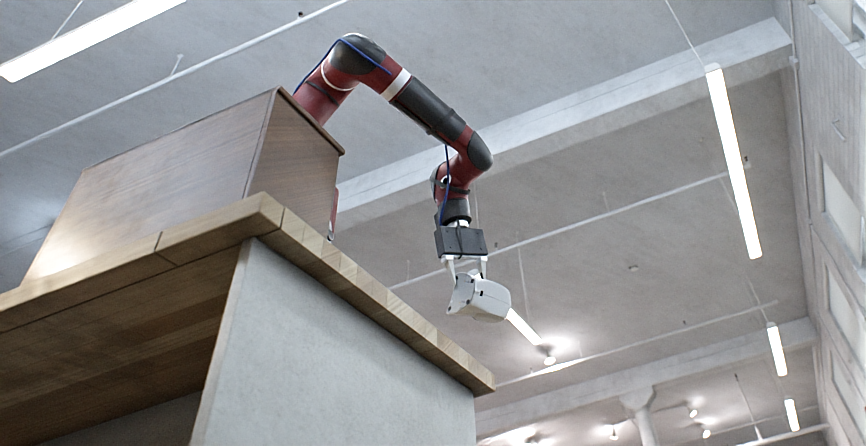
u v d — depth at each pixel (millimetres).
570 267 7287
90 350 982
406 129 5276
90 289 866
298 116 1071
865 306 5628
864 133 3937
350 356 935
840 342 7518
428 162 5375
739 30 4975
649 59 5078
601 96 5085
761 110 5728
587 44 4873
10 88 4436
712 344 9513
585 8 4620
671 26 4858
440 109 1439
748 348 9270
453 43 4686
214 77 4611
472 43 4711
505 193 6100
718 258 7614
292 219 859
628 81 5080
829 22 3880
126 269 844
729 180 6459
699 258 7550
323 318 906
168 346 1006
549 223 6576
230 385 695
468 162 1486
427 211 6137
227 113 1047
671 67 4994
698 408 11612
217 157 963
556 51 4881
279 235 836
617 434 12073
